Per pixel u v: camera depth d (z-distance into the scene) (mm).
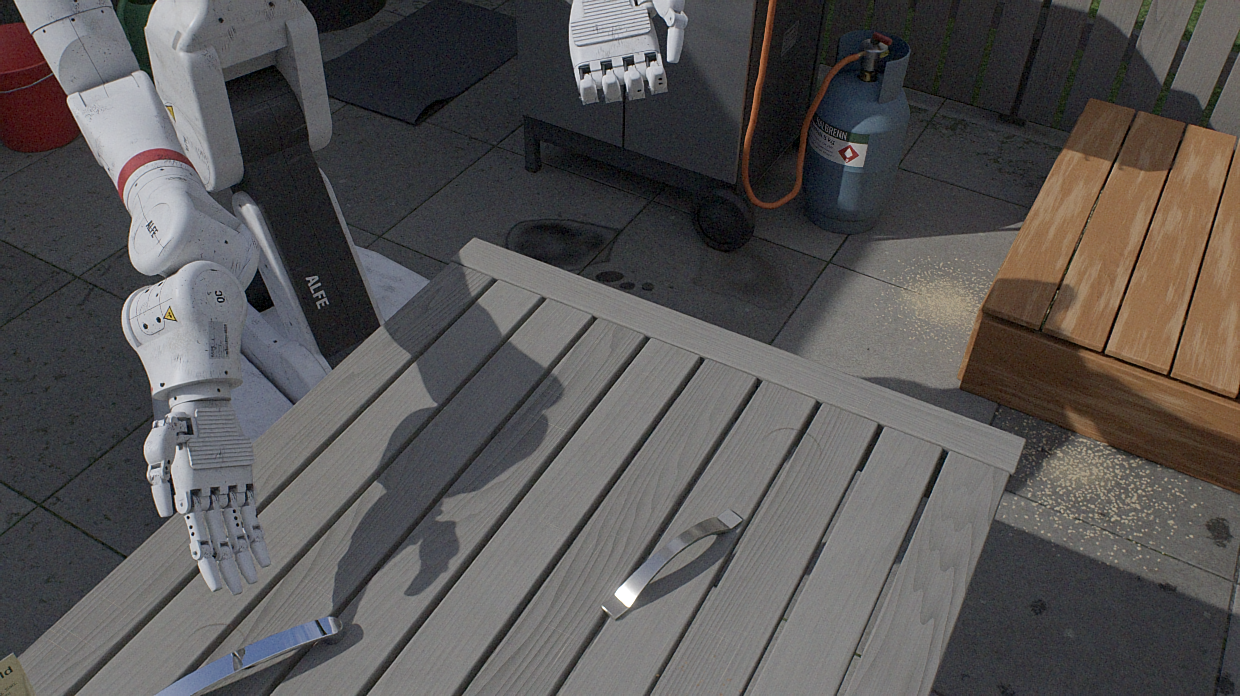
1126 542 2034
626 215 2781
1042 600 1933
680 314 1357
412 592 1042
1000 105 3096
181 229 1002
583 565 1070
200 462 969
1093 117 2739
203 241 1025
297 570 1058
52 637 997
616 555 1080
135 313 1007
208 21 1409
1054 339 2155
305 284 1648
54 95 2859
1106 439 2211
